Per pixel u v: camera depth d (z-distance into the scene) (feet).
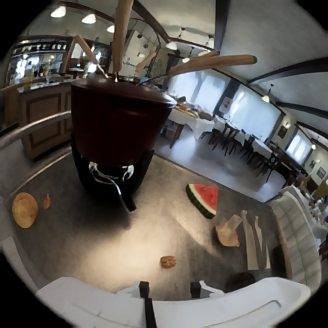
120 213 0.717
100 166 0.757
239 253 0.694
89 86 0.323
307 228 0.617
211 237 0.786
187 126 13.990
